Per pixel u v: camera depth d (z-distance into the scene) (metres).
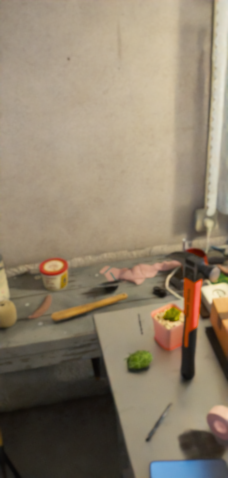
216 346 1.112
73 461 1.818
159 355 1.114
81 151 1.522
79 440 1.908
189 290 0.917
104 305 1.481
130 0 1.323
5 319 1.408
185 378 1.039
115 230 1.702
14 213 1.580
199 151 1.616
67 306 1.525
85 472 1.773
